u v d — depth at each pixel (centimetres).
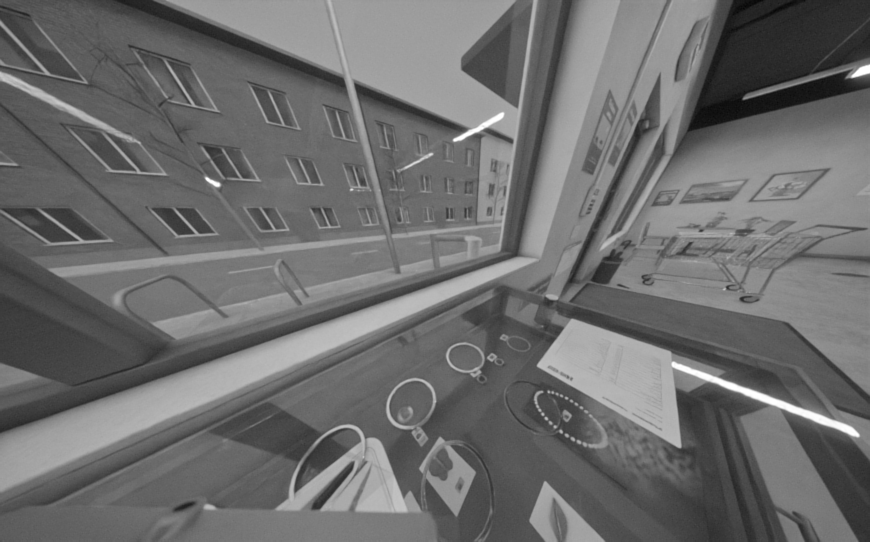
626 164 155.4
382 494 15.4
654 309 163.9
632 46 54.9
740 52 198.8
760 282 209.0
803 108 253.2
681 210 368.9
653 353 29.0
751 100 276.2
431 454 17.7
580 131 56.1
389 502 14.9
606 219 184.6
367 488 15.7
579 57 49.7
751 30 174.1
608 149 80.1
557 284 136.6
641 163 154.3
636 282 226.8
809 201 275.6
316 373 30.4
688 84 142.4
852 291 178.6
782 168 280.1
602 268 220.5
